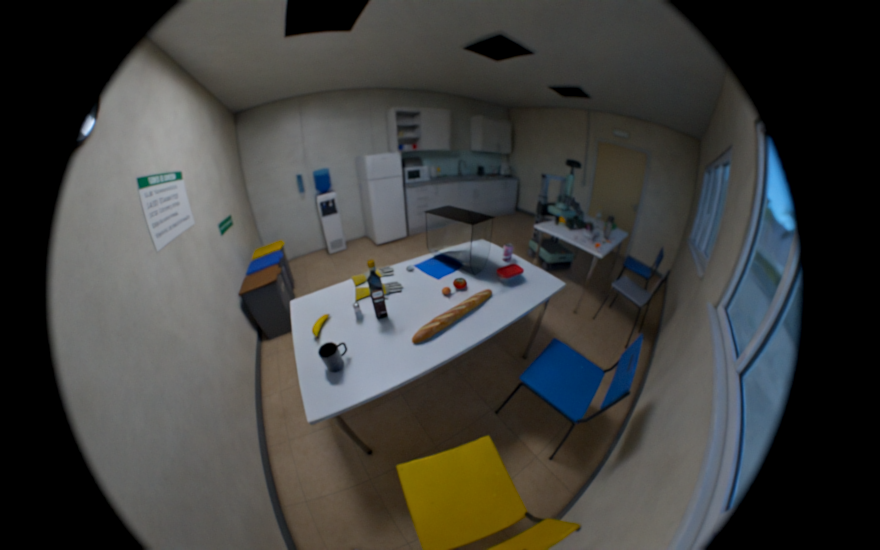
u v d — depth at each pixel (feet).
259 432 3.371
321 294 3.938
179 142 1.924
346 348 2.672
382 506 2.662
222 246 4.653
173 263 2.178
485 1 1.671
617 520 0.787
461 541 1.381
